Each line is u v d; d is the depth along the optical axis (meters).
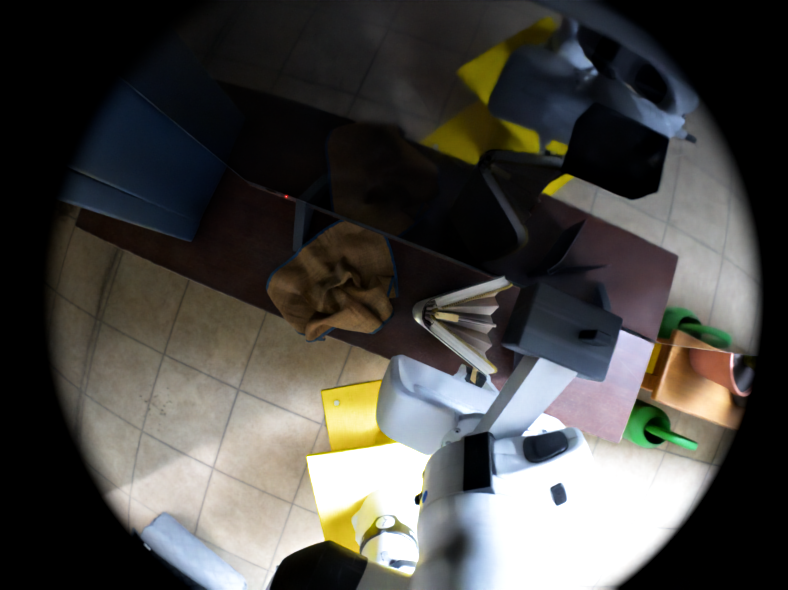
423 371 0.316
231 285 0.536
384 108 0.161
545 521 0.207
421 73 0.126
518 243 0.291
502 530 0.166
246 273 0.537
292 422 1.100
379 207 0.349
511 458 0.206
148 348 1.104
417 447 0.278
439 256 0.490
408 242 0.476
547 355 0.196
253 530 1.083
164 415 1.096
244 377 1.104
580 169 0.147
